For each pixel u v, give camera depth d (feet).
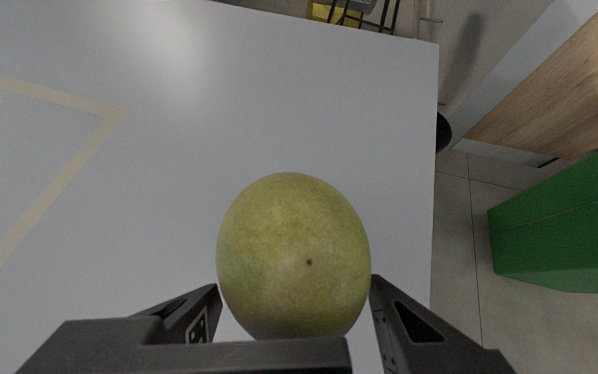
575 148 3.460
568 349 2.844
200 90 1.427
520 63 2.606
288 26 1.728
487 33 3.026
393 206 1.106
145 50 1.588
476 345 0.257
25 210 1.076
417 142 1.273
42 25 1.698
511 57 2.577
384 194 1.133
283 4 6.118
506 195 3.750
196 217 1.070
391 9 6.074
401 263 0.991
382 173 1.184
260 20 1.757
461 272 3.223
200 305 0.318
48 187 1.128
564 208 2.467
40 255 0.988
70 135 1.266
